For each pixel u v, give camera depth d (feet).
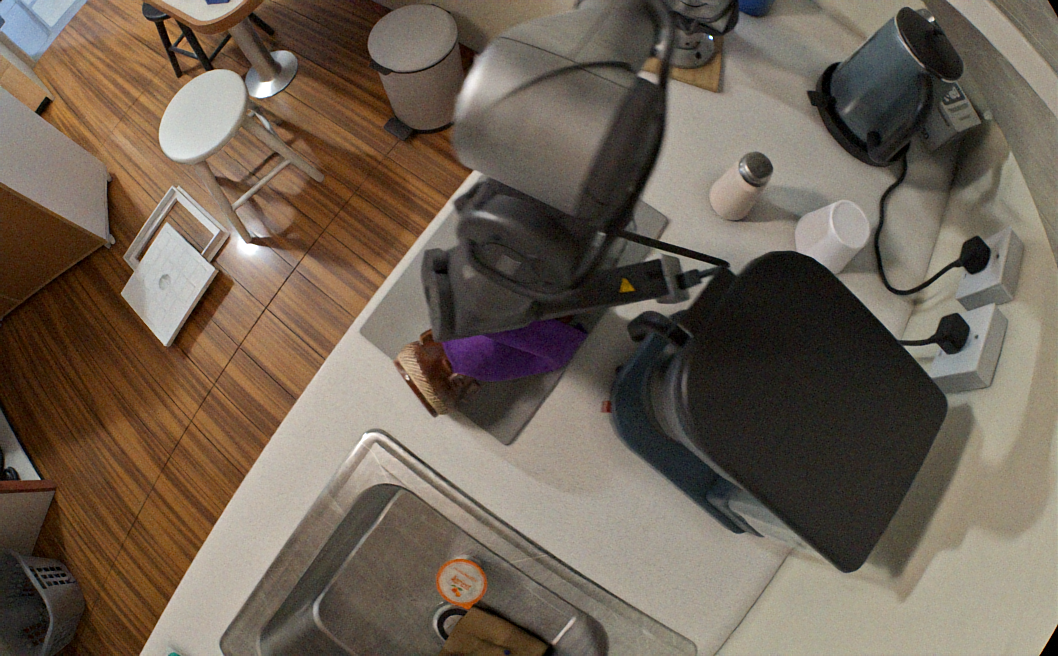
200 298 5.238
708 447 1.117
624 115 0.608
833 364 1.141
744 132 2.241
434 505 1.970
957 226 1.975
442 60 4.434
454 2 4.801
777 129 2.245
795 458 1.104
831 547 1.060
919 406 1.114
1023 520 0.832
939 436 1.423
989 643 0.697
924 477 1.382
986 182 1.819
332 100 5.632
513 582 2.436
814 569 1.666
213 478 4.888
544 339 1.890
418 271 2.128
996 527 0.922
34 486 4.430
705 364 1.148
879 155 1.913
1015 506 0.890
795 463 1.102
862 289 2.101
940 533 1.142
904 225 2.155
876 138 2.003
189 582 1.909
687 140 2.233
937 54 1.531
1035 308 1.169
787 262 1.187
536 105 0.621
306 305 5.200
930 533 1.188
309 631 2.291
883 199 2.149
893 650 1.005
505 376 1.924
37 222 4.111
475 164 0.712
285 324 5.172
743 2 2.303
